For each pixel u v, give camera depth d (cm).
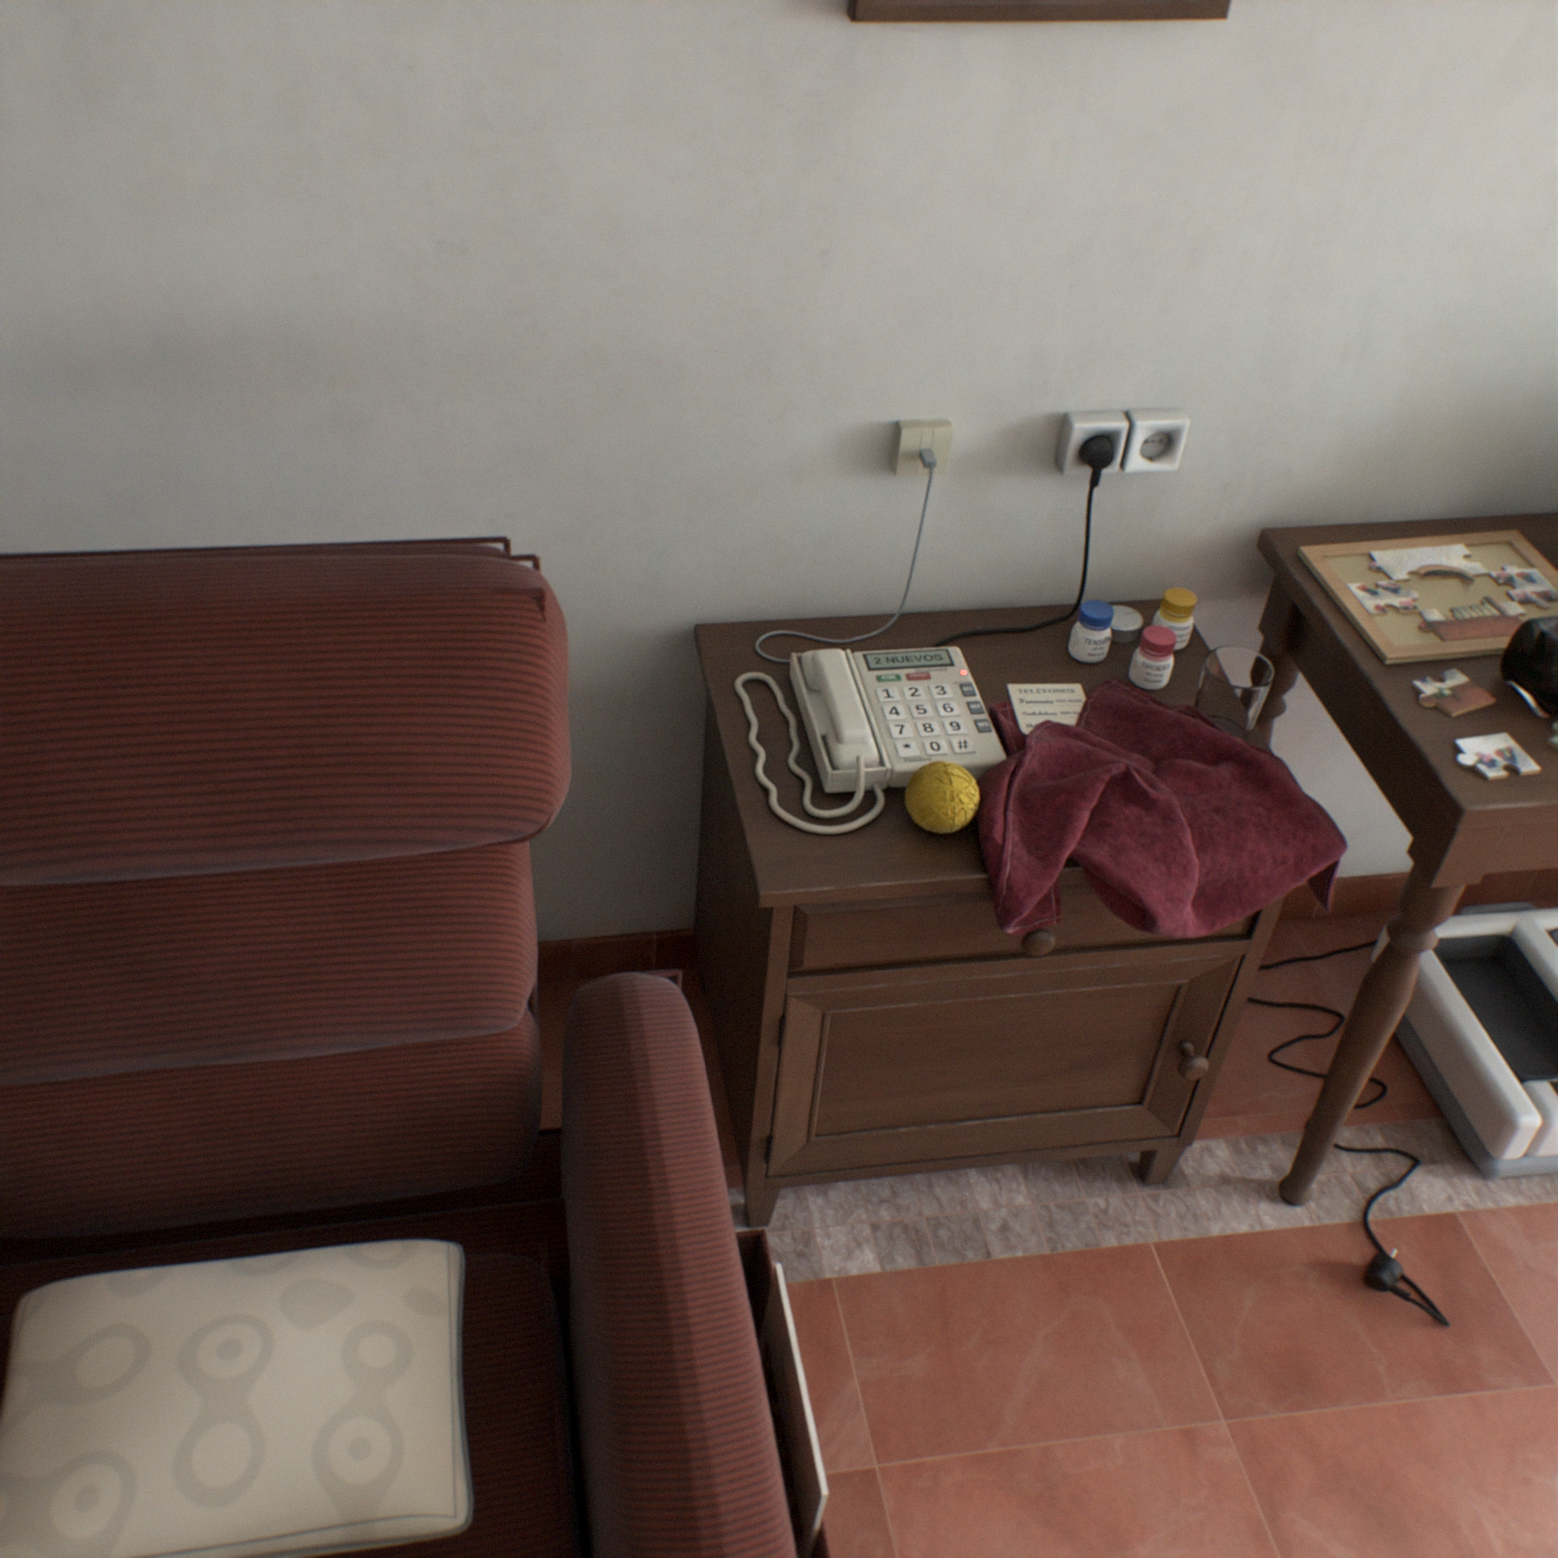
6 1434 130.5
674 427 184.0
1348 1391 198.9
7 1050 140.9
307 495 182.0
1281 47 168.4
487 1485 137.8
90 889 136.3
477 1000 147.6
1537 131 179.3
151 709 127.1
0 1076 143.1
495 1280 152.2
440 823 137.5
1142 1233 212.8
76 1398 130.8
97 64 151.3
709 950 219.9
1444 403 199.7
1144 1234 212.7
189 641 126.6
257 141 157.5
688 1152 145.3
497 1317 149.2
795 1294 203.1
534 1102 157.4
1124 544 205.2
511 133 160.7
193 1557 126.1
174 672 126.6
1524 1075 226.1
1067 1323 202.7
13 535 179.5
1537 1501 191.1
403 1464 129.5
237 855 135.6
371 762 132.5
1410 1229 216.1
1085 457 190.5
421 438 179.8
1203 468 199.8
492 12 153.6
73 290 163.7
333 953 141.5
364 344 171.9
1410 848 180.8
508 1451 140.1
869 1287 204.5
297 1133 148.6
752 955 185.5
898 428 187.9
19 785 128.2
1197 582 211.1
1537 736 176.3
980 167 170.8
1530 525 207.3
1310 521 207.8
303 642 128.1
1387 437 201.5
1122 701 189.4
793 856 170.4
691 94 161.2
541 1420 142.9
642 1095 148.4
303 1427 129.3
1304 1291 208.3
